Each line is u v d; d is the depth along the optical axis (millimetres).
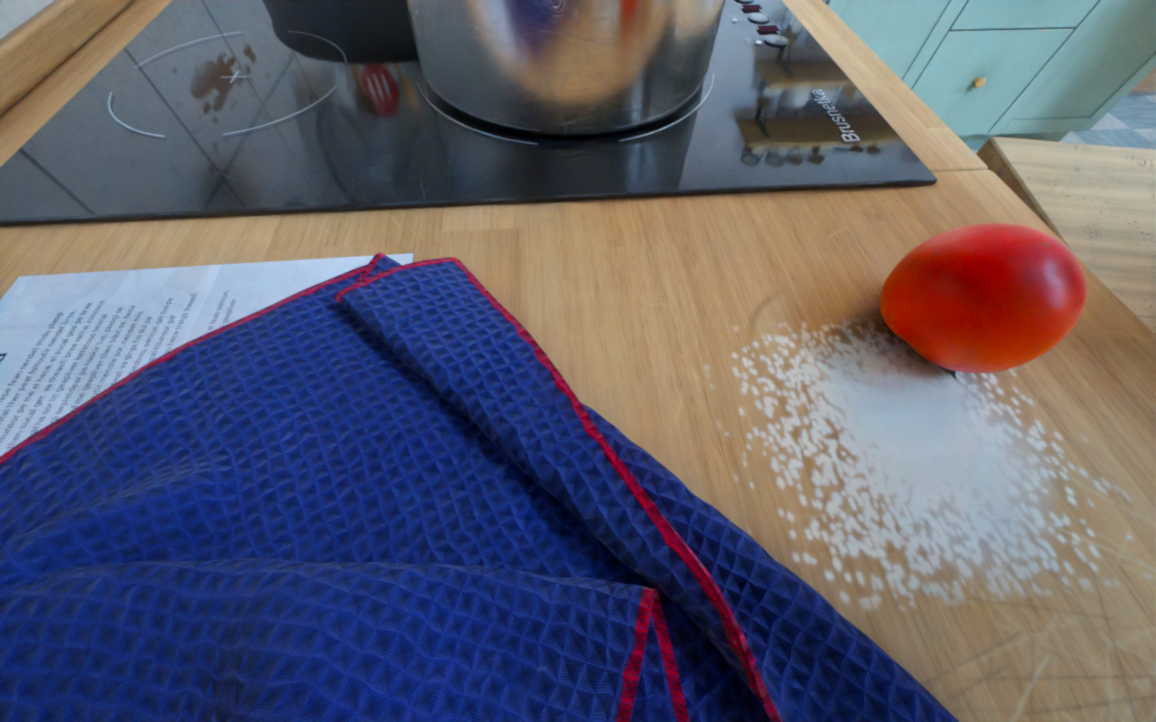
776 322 189
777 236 218
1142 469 155
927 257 159
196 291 192
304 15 341
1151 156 344
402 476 147
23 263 201
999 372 176
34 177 228
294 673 97
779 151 251
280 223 218
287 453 150
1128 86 1629
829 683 112
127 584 111
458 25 217
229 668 102
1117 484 152
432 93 280
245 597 110
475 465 148
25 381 167
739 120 268
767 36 331
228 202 219
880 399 168
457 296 180
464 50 226
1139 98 2132
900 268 169
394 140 251
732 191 233
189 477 137
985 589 134
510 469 147
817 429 161
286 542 135
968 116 1675
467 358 158
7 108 268
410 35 325
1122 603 132
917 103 291
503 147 249
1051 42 1471
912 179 238
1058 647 126
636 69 227
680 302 194
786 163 245
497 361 158
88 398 163
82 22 316
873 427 161
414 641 109
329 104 271
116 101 269
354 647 103
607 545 128
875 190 239
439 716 101
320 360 170
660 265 206
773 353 180
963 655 124
